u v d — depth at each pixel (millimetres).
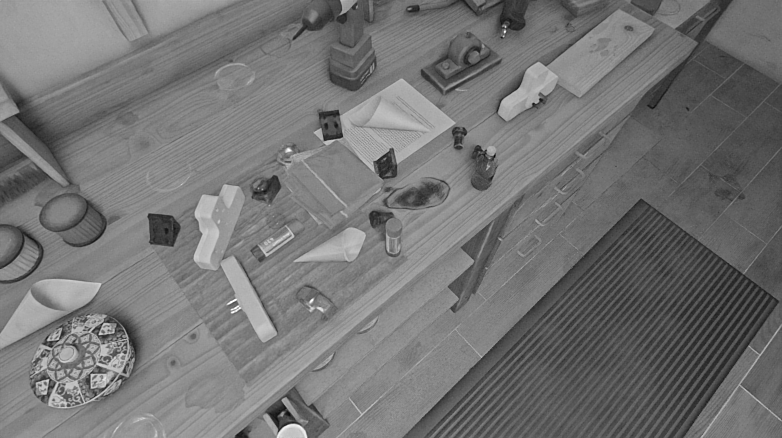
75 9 771
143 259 755
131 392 652
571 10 1097
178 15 898
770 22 2169
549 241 1808
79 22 789
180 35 897
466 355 1578
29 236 770
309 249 770
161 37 904
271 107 928
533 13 1099
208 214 694
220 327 700
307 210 802
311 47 1019
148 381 660
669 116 2157
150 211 800
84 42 815
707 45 2417
